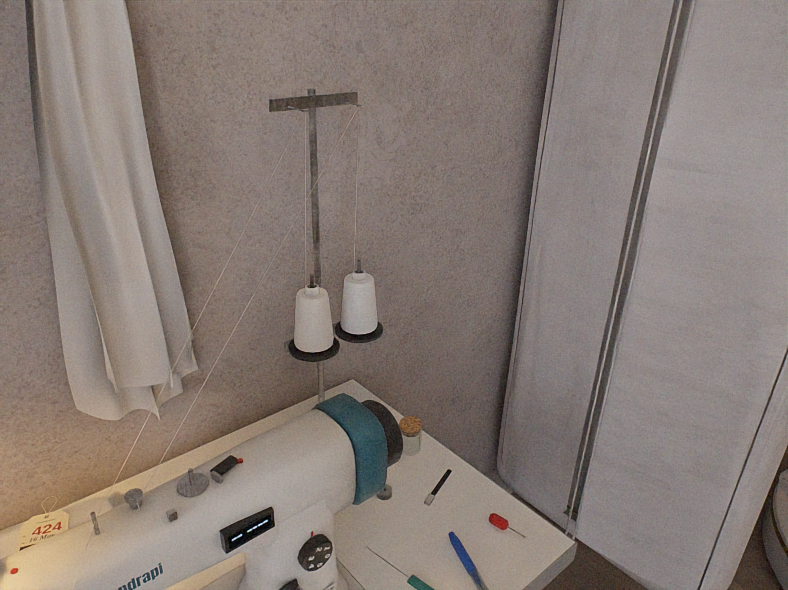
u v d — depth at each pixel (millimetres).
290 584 704
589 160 1213
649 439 1288
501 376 1726
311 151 924
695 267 1110
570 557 898
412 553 870
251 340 1092
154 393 978
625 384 1278
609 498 1400
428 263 1339
